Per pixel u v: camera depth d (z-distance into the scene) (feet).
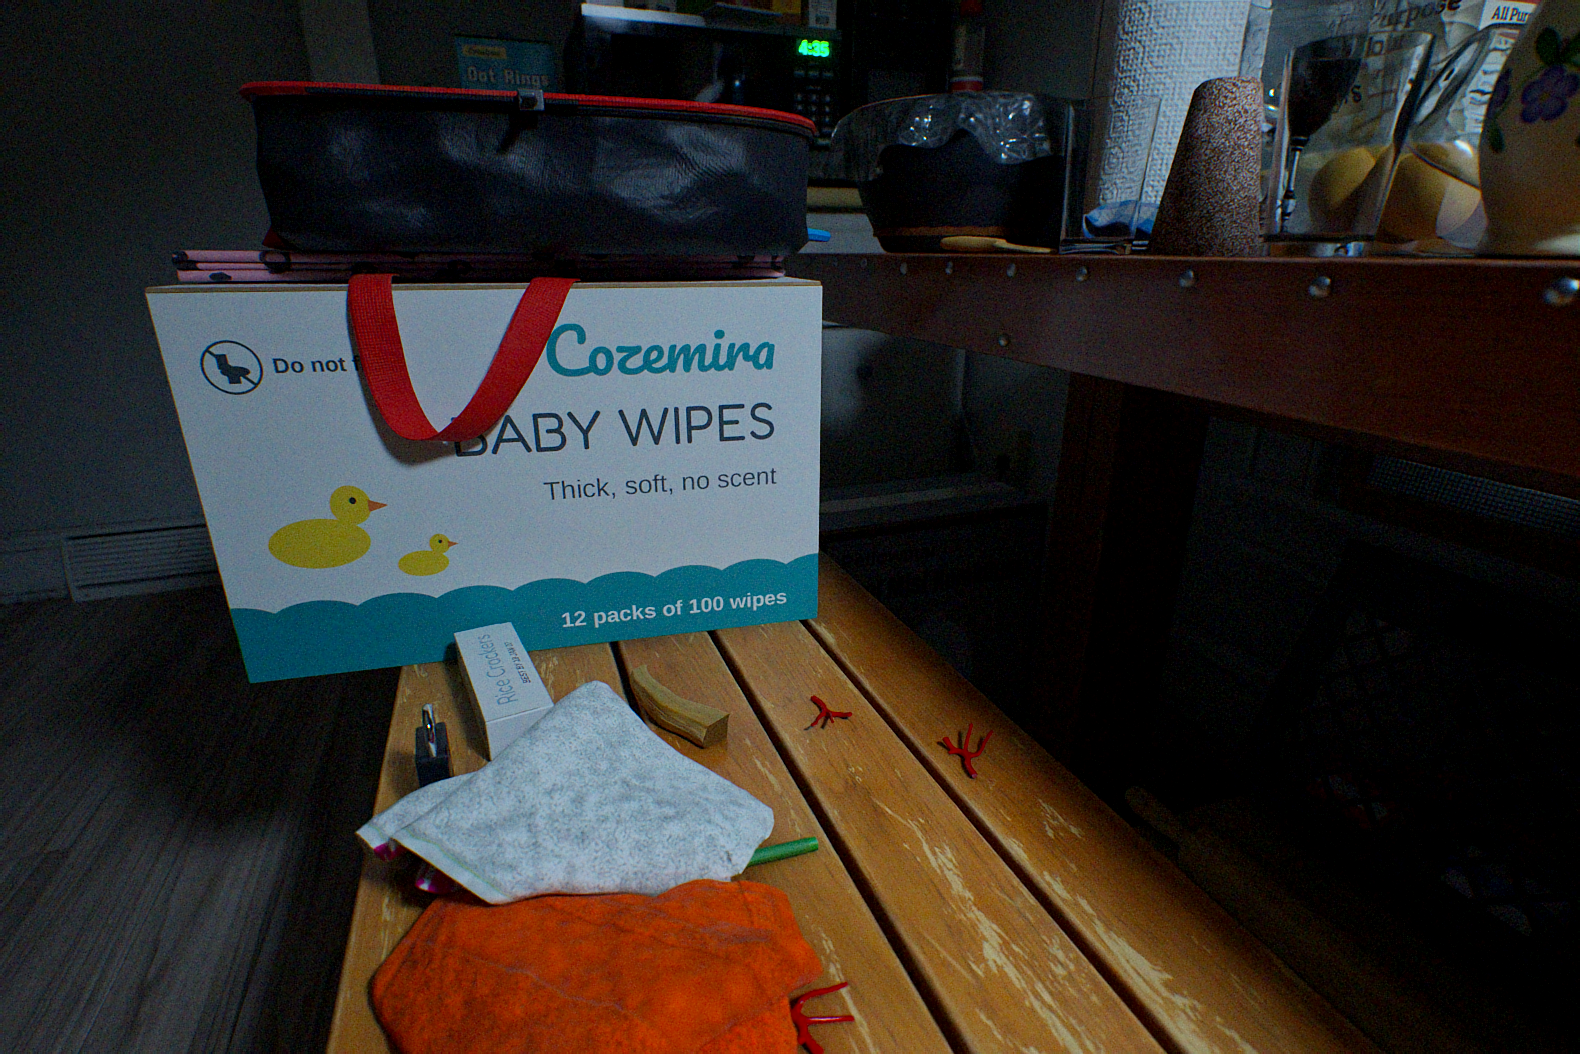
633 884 1.242
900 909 1.325
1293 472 3.831
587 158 1.762
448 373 1.888
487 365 1.904
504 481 2.006
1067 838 1.486
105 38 5.339
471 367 1.897
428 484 1.961
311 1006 2.863
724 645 2.217
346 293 1.779
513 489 2.018
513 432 1.971
